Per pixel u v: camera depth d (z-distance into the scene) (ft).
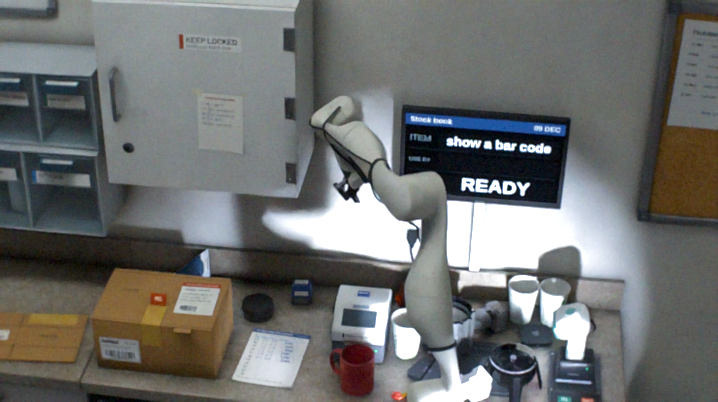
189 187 9.482
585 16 9.149
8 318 10.258
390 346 10.079
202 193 10.485
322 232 10.540
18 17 9.783
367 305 9.849
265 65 8.821
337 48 9.577
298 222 10.517
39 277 10.807
